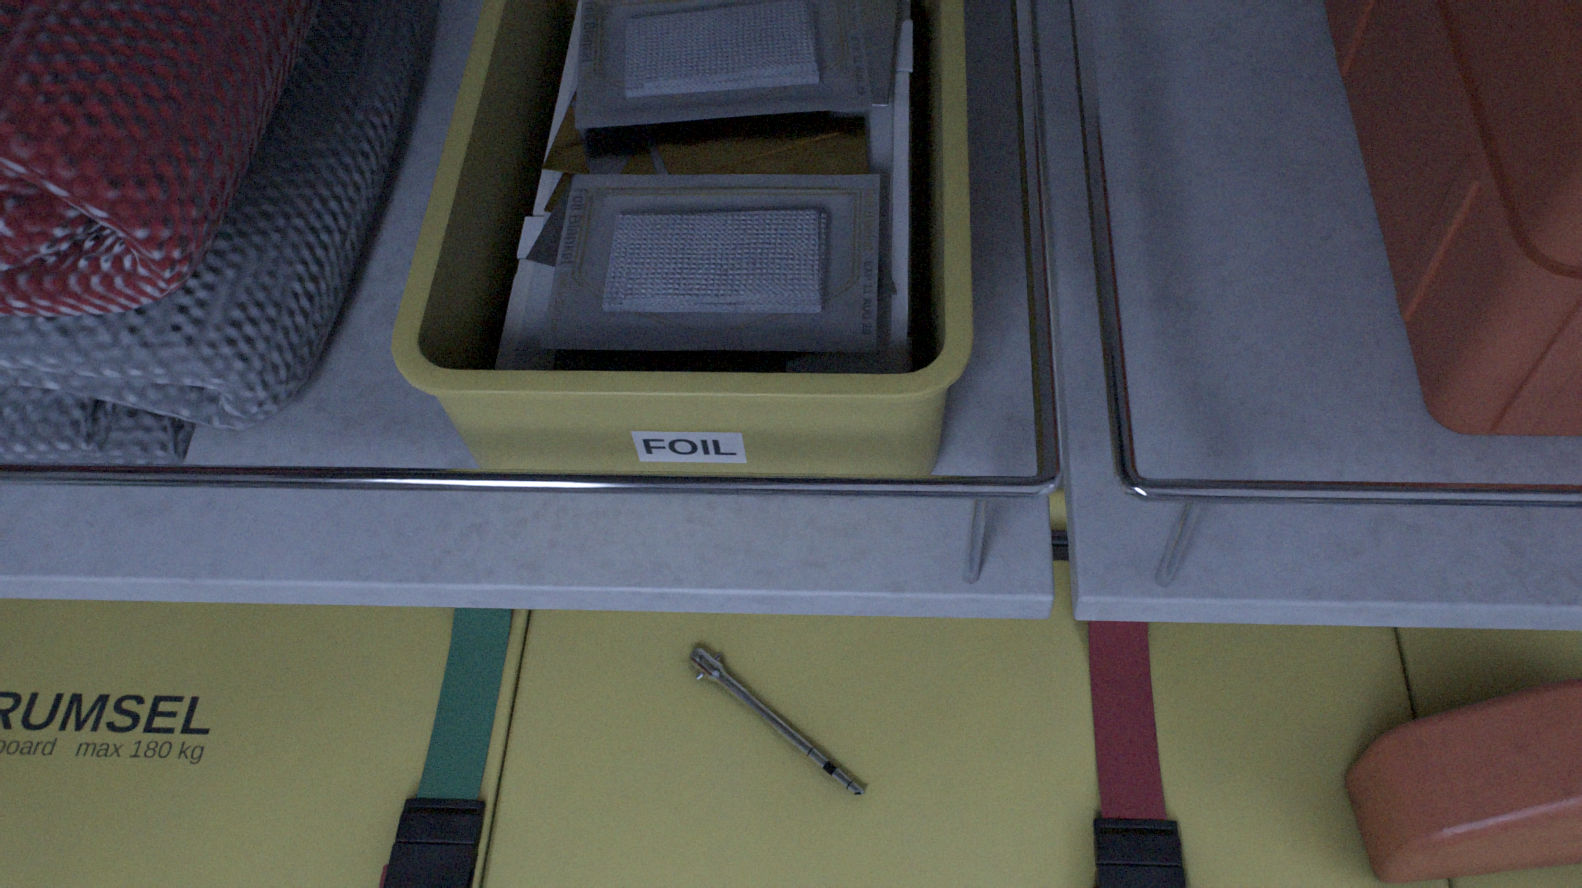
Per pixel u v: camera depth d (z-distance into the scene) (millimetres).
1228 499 404
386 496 491
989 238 547
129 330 452
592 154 526
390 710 880
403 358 424
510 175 525
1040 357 434
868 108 539
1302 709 853
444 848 814
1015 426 496
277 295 487
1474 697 852
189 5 414
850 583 463
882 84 537
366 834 835
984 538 470
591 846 824
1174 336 515
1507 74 424
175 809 849
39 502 496
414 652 902
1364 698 855
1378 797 767
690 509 482
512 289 501
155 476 424
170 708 887
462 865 808
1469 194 446
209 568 477
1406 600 450
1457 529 464
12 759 872
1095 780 833
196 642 913
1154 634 886
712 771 847
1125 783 829
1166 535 468
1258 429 490
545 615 913
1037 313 444
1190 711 855
